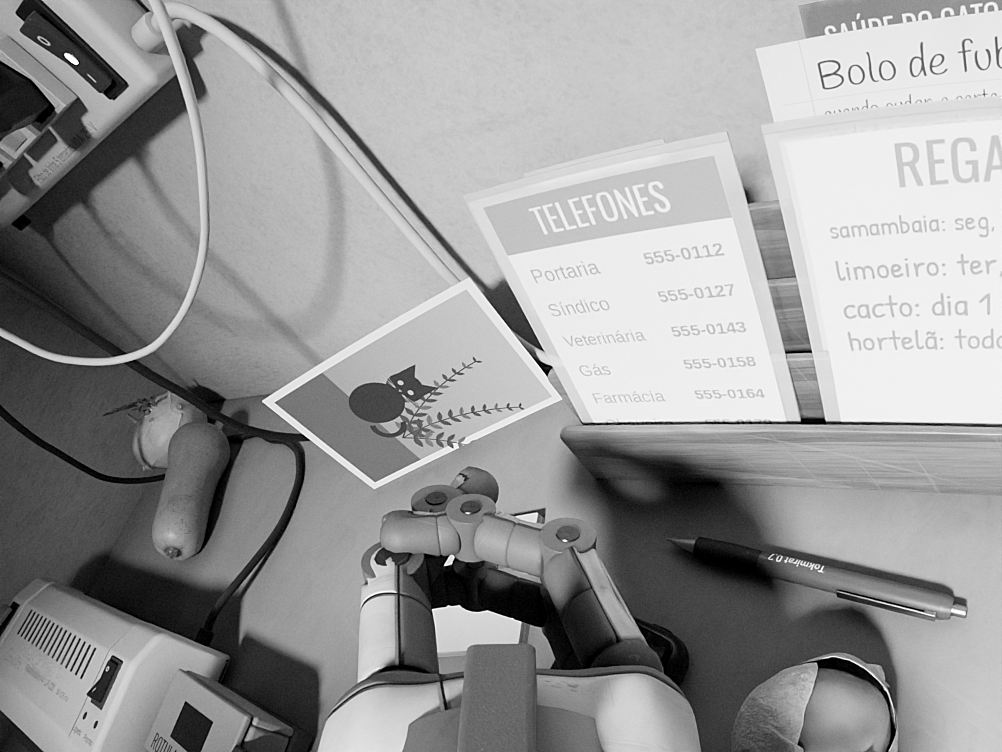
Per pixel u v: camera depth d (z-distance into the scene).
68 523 0.544
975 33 0.145
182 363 0.568
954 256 0.188
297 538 0.430
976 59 0.150
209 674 0.370
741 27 0.196
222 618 0.422
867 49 0.159
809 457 0.272
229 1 0.216
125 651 0.335
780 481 0.296
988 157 0.160
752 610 0.274
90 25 0.211
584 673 0.147
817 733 0.188
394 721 0.128
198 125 0.203
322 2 0.212
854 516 0.278
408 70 0.238
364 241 0.348
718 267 0.223
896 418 0.249
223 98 0.265
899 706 0.231
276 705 0.355
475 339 0.342
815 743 0.187
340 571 0.392
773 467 0.287
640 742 0.134
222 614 0.425
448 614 0.328
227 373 0.560
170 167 0.317
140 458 0.540
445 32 0.219
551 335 0.277
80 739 0.309
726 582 0.286
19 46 0.227
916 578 0.253
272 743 0.303
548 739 0.123
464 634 0.317
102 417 0.571
